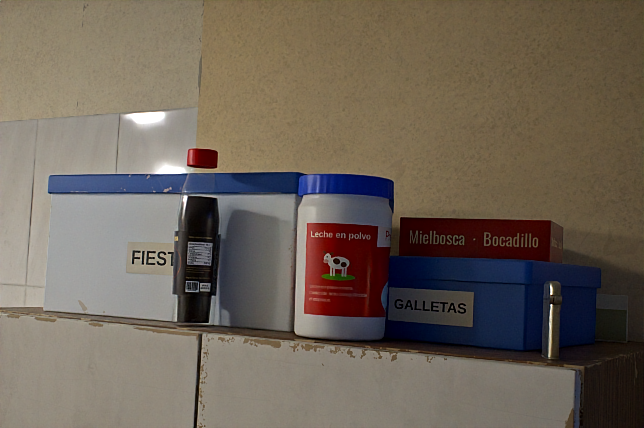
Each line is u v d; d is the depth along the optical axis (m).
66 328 0.893
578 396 0.629
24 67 1.565
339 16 1.225
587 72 1.036
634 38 1.011
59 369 0.893
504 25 1.095
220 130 1.319
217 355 0.790
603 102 1.023
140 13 1.426
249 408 0.767
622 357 0.752
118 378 0.850
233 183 0.892
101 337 0.866
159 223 0.936
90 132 1.464
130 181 0.954
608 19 1.028
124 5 1.446
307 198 0.794
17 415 0.920
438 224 0.847
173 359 0.816
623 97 1.012
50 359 0.901
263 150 1.274
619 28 1.021
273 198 0.873
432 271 0.805
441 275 0.799
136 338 0.842
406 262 0.822
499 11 1.100
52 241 1.005
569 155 1.039
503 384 0.649
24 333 0.925
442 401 0.673
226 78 1.321
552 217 1.044
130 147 1.413
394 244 1.151
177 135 1.363
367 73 1.193
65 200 1.001
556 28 1.060
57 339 0.898
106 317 0.938
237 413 0.773
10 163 1.563
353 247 0.767
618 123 1.013
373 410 0.703
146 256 0.940
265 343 0.763
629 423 0.781
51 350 0.902
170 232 0.928
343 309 0.764
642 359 0.832
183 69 1.368
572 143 1.039
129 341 0.846
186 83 1.362
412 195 1.143
